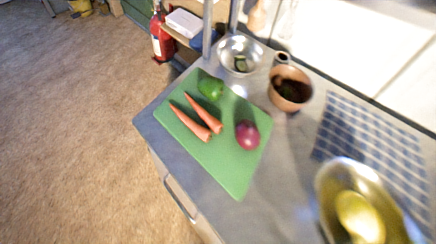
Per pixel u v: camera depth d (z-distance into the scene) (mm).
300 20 803
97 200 1075
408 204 474
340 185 468
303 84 687
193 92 687
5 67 1757
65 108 1477
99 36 2121
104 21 2331
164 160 532
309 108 665
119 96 1570
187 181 498
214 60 821
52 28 2199
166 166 522
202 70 764
